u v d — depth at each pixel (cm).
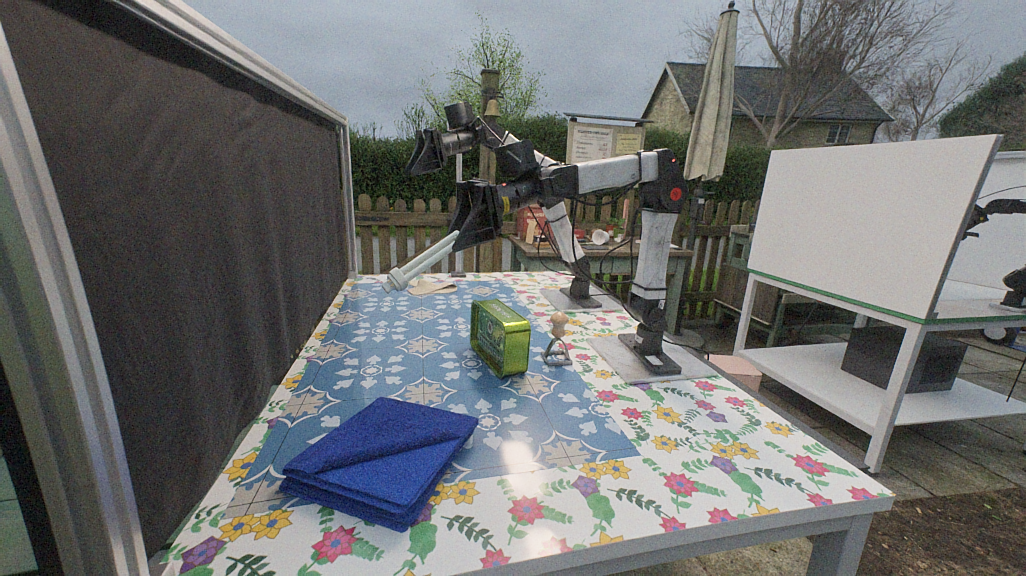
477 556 44.2
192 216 50.3
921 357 200.5
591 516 50.0
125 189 39.4
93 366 30.7
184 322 47.4
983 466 193.0
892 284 167.0
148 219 42.1
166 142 46.1
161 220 44.1
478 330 93.1
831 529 57.6
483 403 73.0
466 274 162.1
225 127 59.2
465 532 47.0
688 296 339.6
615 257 245.5
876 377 211.0
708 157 264.0
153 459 42.7
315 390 74.6
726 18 251.0
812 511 54.0
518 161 71.6
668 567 131.7
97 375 31.1
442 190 929.7
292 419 66.0
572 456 60.3
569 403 74.3
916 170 159.4
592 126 277.3
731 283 311.1
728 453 62.8
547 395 76.6
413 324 108.1
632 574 128.7
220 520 47.7
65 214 33.5
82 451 30.3
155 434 42.9
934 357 202.6
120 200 38.7
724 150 265.1
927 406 195.3
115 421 32.7
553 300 130.9
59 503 30.9
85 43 36.3
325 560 43.2
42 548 32.0
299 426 64.3
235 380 60.7
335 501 49.6
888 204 167.9
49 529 32.5
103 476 31.8
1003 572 142.2
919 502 167.9
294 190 90.8
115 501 33.7
